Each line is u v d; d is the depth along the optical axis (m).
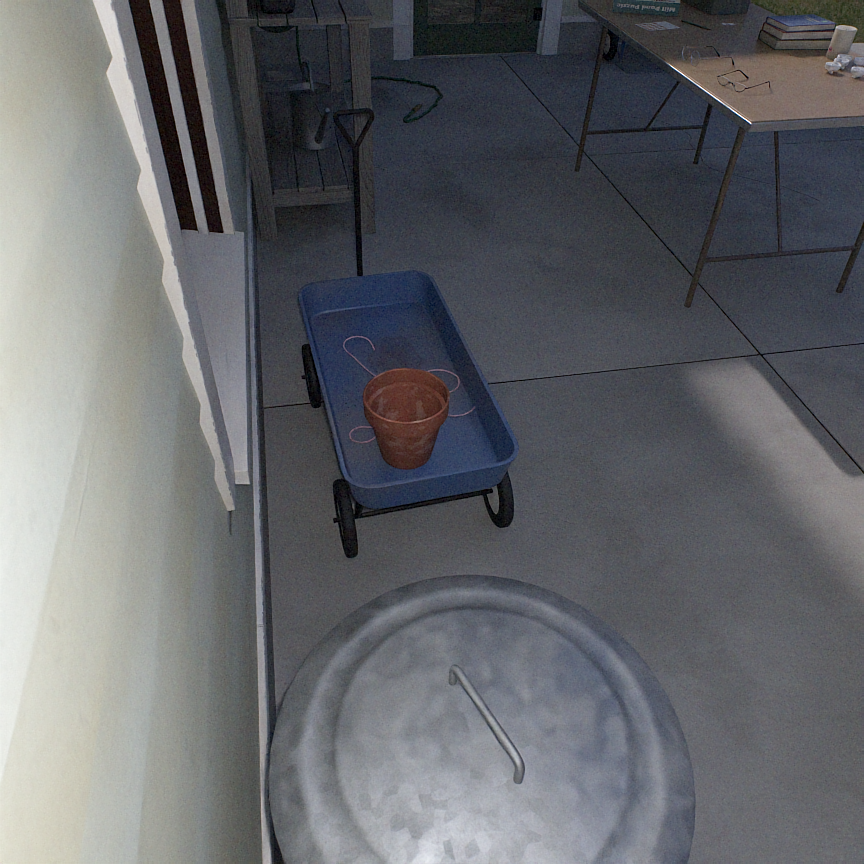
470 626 0.923
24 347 0.438
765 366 2.501
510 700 0.842
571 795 0.772
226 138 2.214
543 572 1.843
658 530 1.953
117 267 0.656
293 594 1.778
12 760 0.363
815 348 2.593
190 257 1.748
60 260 0.522
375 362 2.067
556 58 5.062
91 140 0.651
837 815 1.430
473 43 5.005
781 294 2.848
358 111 1.914
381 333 2.172
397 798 0.766
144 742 0.567
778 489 2.075
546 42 5.067
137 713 0.564
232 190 2.211
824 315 2.744
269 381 2.380
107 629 0.509
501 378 2.419
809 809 1.437
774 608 1.780
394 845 0.737
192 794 0.726
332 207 3.310
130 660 0.571
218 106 2.066
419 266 2.942
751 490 2.069
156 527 0.699
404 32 4.850
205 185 1.778
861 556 1.904
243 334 1.560
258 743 1.258
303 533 1.918
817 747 1.528
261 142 2.794
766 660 1.675
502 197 3.426
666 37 2.801
